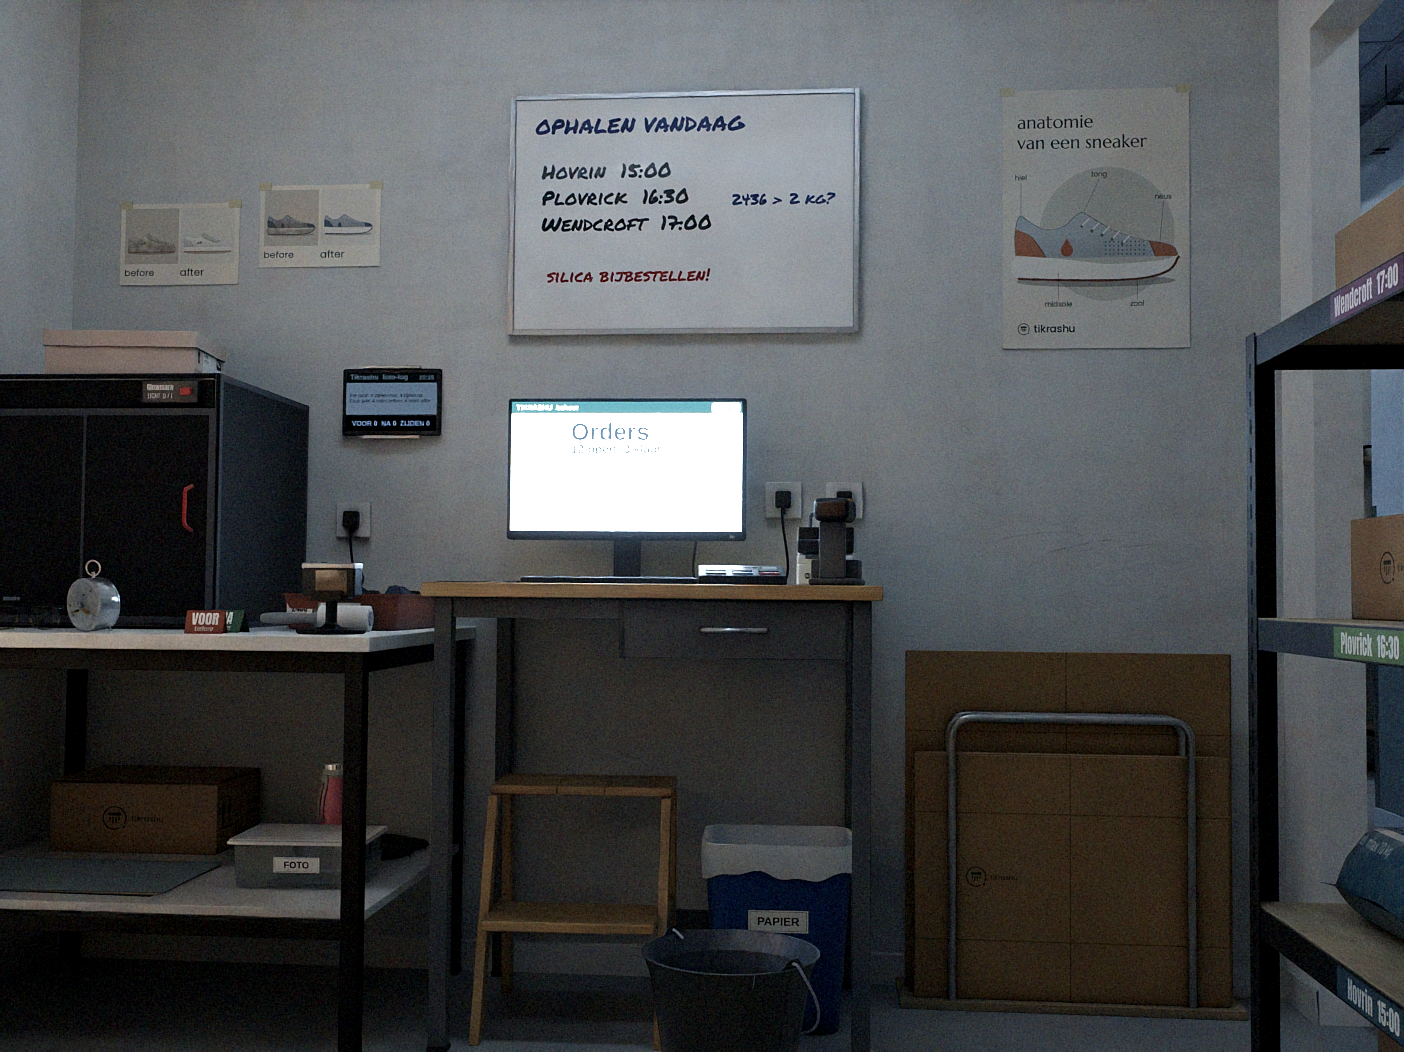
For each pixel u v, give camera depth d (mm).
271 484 3113
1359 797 2916
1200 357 3179
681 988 2418
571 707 3277
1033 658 3096
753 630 2621
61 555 2849
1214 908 2961
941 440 3225
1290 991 3054
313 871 2716
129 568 2834
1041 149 3228
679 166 3292
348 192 3376
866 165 3267
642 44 3329
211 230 3403
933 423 3228
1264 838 1882
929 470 3224
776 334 3270
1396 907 1618
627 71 3329
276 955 3307
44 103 3301
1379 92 4988
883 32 3277
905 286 3247
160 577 2827
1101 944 2979
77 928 2568
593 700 3273
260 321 3386
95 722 3381
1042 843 2999
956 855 3014
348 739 2532
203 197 3413
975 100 3251
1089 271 3207
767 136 3276
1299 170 3051
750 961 2667
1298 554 3044
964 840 3014
